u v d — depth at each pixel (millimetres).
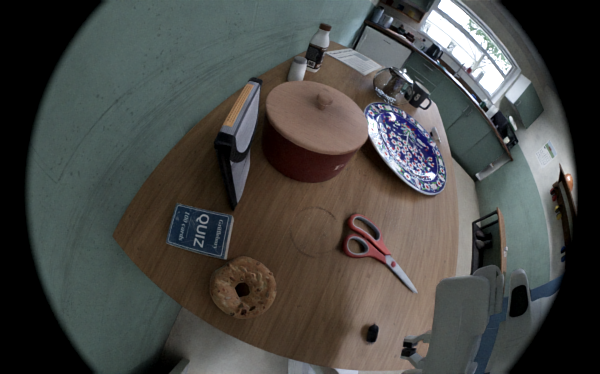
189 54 189
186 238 207
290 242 262
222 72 299
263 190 286
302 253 259
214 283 188
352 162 358
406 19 1196
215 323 183
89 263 123
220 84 321
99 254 153
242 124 143
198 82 256
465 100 1263
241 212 263
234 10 187
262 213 270
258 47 343
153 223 215
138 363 232
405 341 150
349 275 259
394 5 1095
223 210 257
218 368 563
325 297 237
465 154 1775
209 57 235
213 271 216
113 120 127
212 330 677
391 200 343
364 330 221
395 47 1283
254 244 248
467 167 1949
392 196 348
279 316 211
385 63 1503
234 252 236
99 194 143
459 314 102
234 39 254
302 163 261
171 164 263
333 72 529
